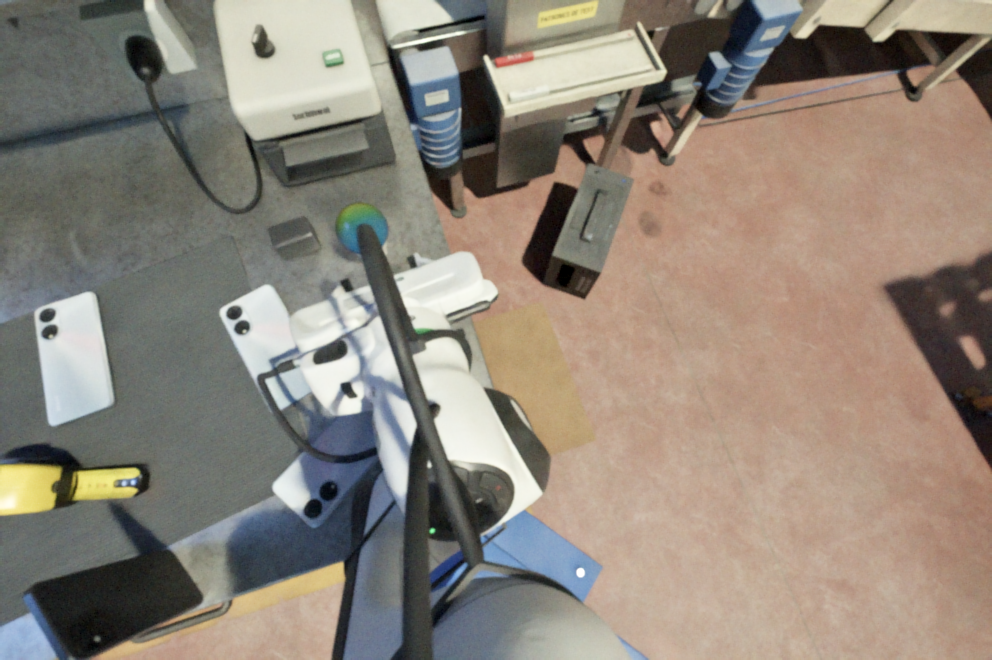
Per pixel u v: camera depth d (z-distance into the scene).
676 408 1.421
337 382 0.365
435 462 0.167
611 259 1.571
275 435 0.539
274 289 0.588
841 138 1.755
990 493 1.371
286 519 0.515
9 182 0.634
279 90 0.510
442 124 1.008
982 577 1.300
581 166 1.682
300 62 0.522
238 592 0.492
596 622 0.169
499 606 0.165
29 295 0.586
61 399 0.536
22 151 0.650
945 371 1.483
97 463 0.524
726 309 1.527
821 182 1.691
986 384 1.474
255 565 0.500
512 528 1.289
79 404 0.535
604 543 1.299
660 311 1.518
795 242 1.611
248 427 0.541
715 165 1.701
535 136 1.245
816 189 1.681
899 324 1.528
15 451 0.526
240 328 0.567
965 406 1.444
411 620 0.105
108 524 0.506
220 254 0.607
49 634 0.335
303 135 0.570
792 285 1.560
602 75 0.866
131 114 0.669
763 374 1.462
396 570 0.298
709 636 1.236
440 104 0.972
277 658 1.193
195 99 0.677
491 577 0.188
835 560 1.303
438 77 0.910
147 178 0.643
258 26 0.506
